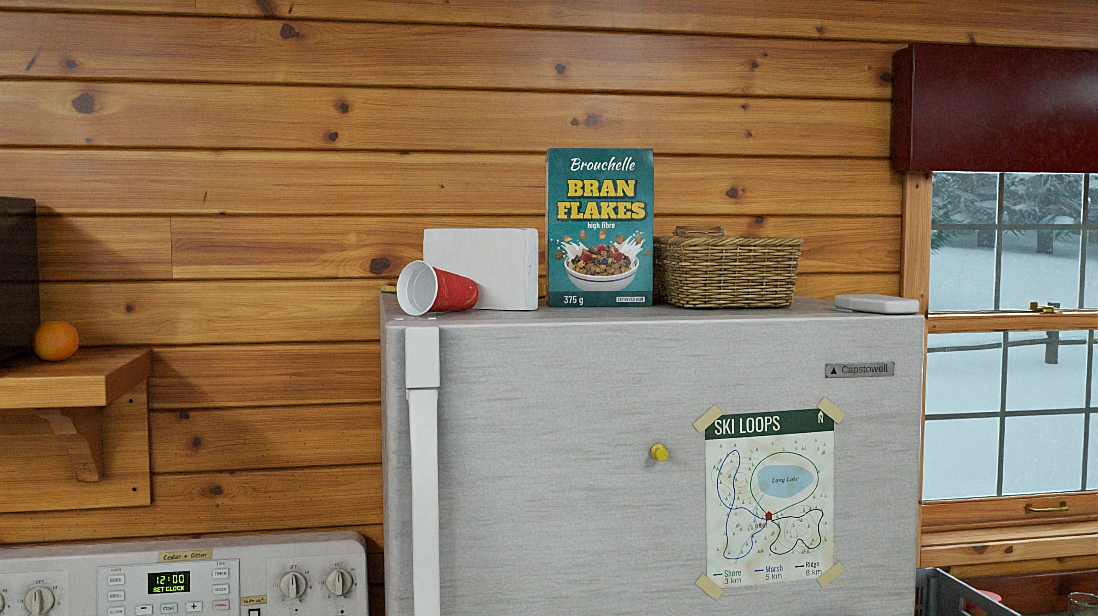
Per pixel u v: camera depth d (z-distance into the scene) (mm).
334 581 1899
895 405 1368
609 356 1284
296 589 1882
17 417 1860
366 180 1967
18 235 1729
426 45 1968
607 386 1286
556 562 1293
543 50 2013
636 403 1296
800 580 1363
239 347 1947
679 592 1330
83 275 1881
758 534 1343
